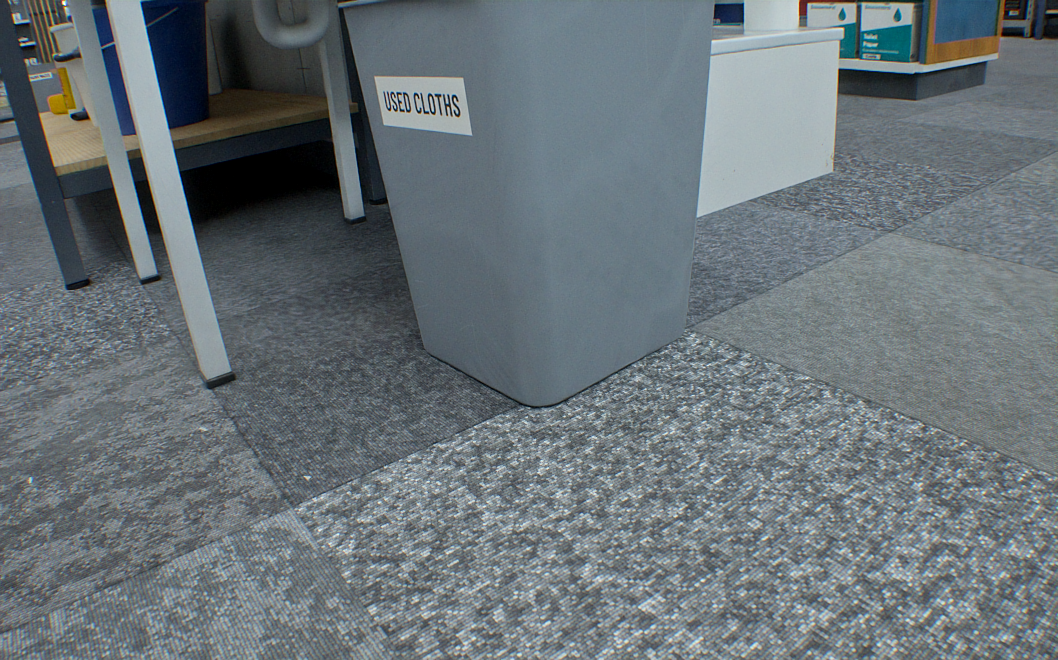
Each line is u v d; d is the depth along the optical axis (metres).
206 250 1.358
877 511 0.543
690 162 0.750
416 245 0.779
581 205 0.662
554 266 0.664
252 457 0.690
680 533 0.547
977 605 0.446
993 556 0.483
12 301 1.197
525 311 0.677
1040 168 1.443
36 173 1.130
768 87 1.297
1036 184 1.333
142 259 1.192
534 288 0.664
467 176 0.654
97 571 0.548
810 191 1.380
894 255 1.037
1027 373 0.702
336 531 0.581
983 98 2.335
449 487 0.625
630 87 0.655
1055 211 1.173
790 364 0.769
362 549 0.559
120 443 0.730
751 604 0.474
